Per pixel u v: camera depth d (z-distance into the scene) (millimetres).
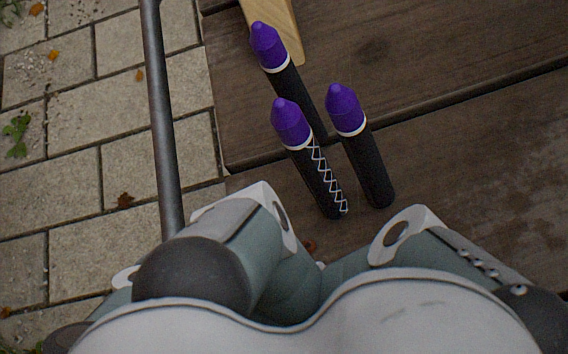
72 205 1539
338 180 354
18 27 1929
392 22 393
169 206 492
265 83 405
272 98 397
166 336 106
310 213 350
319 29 410
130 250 1422
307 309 177
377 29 394
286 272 170
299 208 354
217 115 406
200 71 1609
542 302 111
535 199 308
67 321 1383
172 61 1657
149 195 1479
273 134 384
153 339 106
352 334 100
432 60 370
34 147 1669
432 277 105
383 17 397
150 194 1480
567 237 292
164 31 1717
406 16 391
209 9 455
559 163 312
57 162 1621
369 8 404
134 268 221
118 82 1685
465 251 138
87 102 1686
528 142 324
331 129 372
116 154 1572
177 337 105
